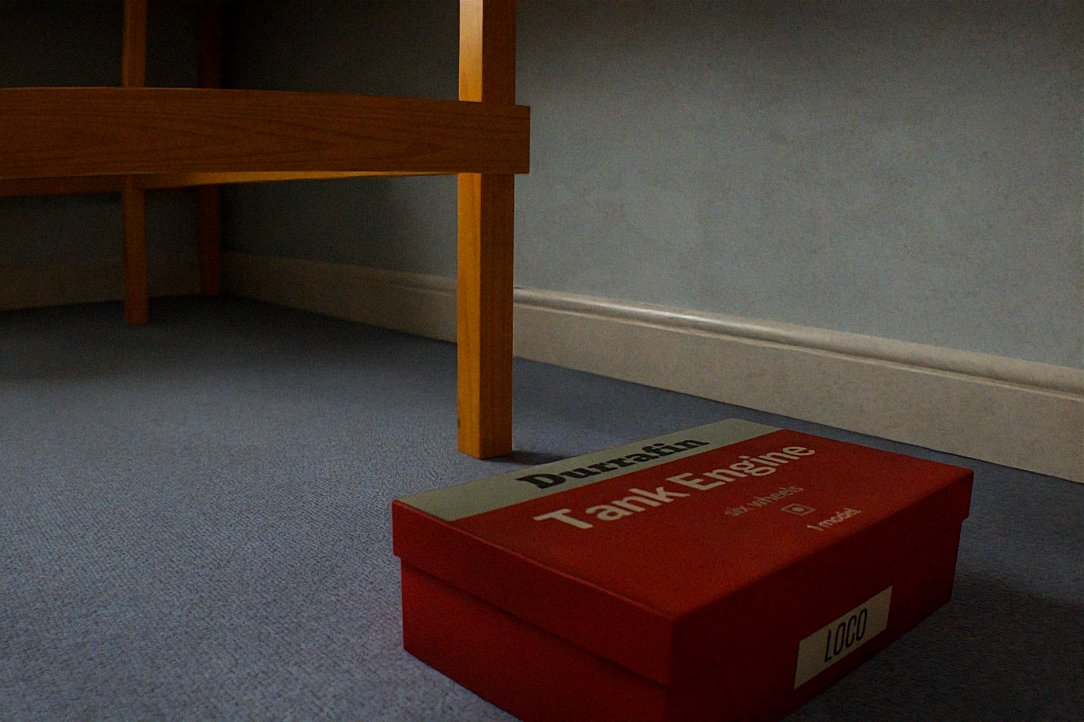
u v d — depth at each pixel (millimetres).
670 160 1363
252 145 788
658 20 1346
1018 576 689
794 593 479
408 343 1812
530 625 491
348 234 2124
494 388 1024
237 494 892
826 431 1162
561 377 1495
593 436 1134
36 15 2268
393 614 643
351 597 668
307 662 568
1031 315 966
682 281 1372
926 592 613
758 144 1237
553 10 1519
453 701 528
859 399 1142
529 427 1175
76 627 592
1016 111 948
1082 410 914
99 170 708
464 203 1001
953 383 1037
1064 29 886
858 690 531
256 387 1391
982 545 760
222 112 766
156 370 1514
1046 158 928
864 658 561
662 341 1396
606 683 453
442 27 1766
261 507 857
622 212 1451
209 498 877
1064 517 820
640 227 1425
